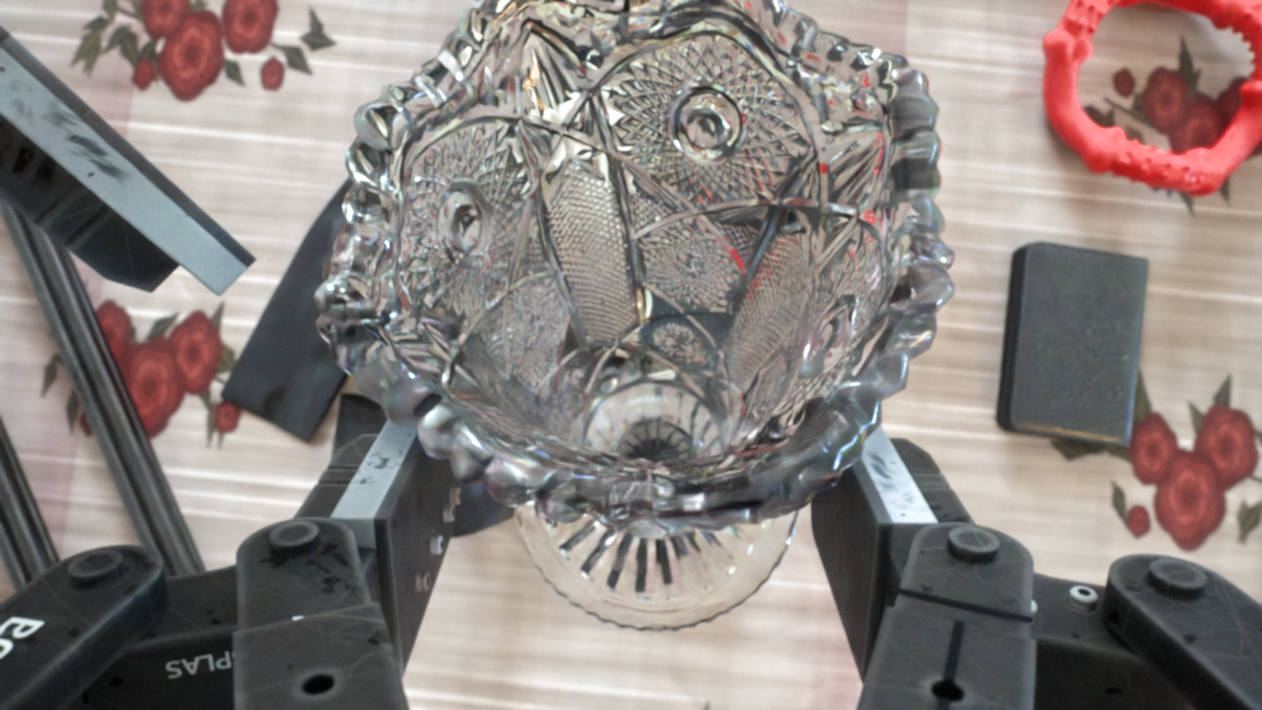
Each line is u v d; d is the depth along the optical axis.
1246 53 0.568
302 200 0.558
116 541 0.537
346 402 0.524
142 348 0.549
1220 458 0.543
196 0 0.571
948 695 0.072
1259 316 0.551
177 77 0.566
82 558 0.094
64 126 0.099
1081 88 0.567
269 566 0.096
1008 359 0.539
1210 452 0.544
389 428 0.130
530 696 0.528
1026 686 0.071
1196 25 0.571
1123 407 0.534
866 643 0.111
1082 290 0.539
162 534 0.519
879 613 0.110
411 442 0.126
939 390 0.548
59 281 0.533
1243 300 0.553
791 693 0.530
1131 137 0.564
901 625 0.078
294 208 0.558
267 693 0.070
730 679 0.530
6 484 0.521
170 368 0.548
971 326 0.552
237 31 0.569
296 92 0.565
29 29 0.567
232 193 0.558
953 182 0.561
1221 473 0.543
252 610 0.089
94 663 0.085
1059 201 0.560
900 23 0.571
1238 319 0.552
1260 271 0.554
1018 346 0.534
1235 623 0.086
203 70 0.566
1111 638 0.092
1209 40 0.570
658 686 0.530
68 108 0.099
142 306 0.551
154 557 0.097
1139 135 0.564
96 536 0.538
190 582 0.102
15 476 0.533
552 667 0.531
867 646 0.111
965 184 0.560
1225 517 0.540
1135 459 0.544
